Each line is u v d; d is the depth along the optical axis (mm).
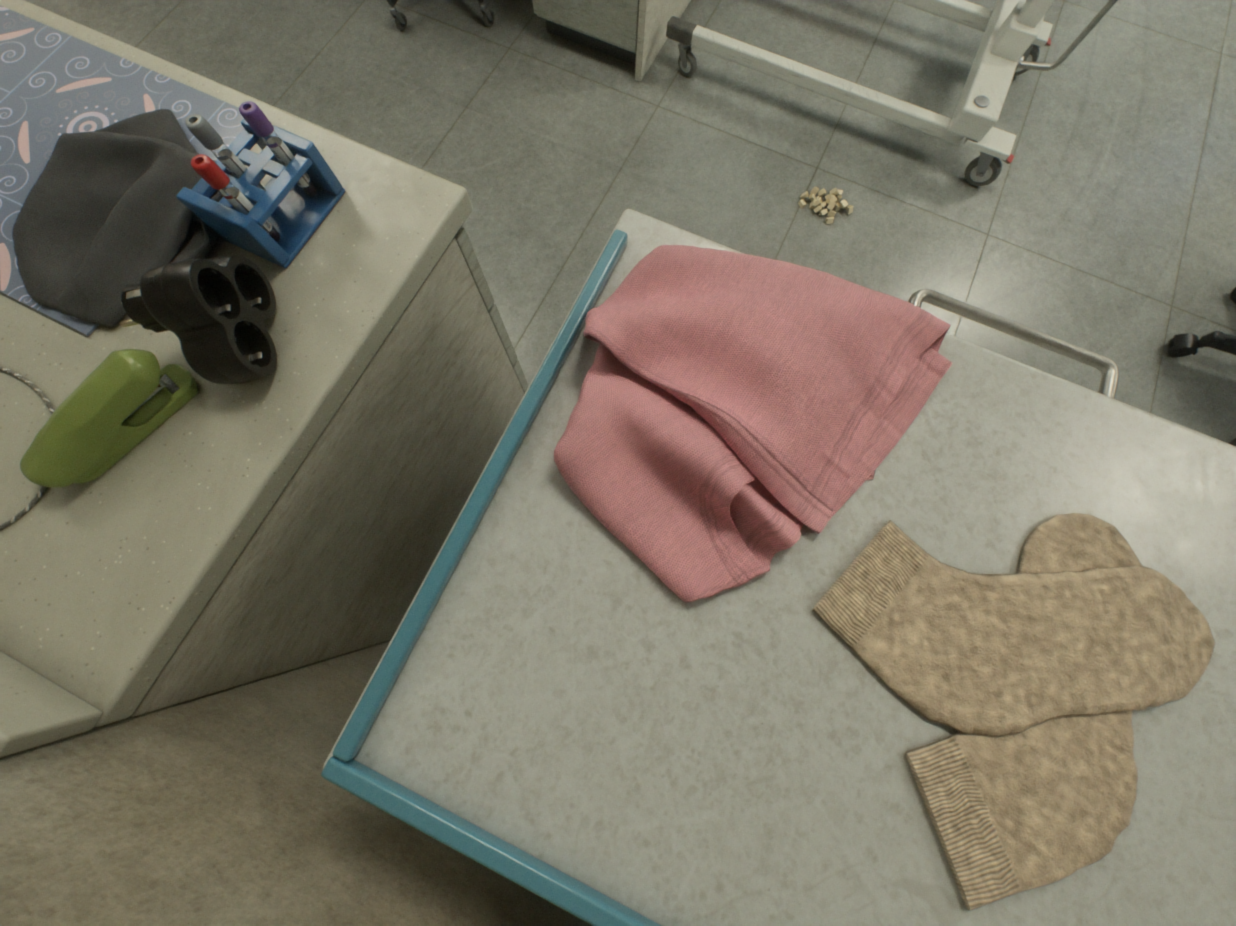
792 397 317
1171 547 326
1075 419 349
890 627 304
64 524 385
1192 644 303
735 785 286
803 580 317
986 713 288
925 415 348
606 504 314
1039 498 334
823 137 1637
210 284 382
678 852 276
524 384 905
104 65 504
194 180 442
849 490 330
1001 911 272
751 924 268
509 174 1576
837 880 274
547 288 1469
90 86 496
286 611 509
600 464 315
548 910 397
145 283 344
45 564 377
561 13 1598
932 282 1497
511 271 1482
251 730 435
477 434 790
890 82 1705
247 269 410
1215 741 296
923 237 1540
